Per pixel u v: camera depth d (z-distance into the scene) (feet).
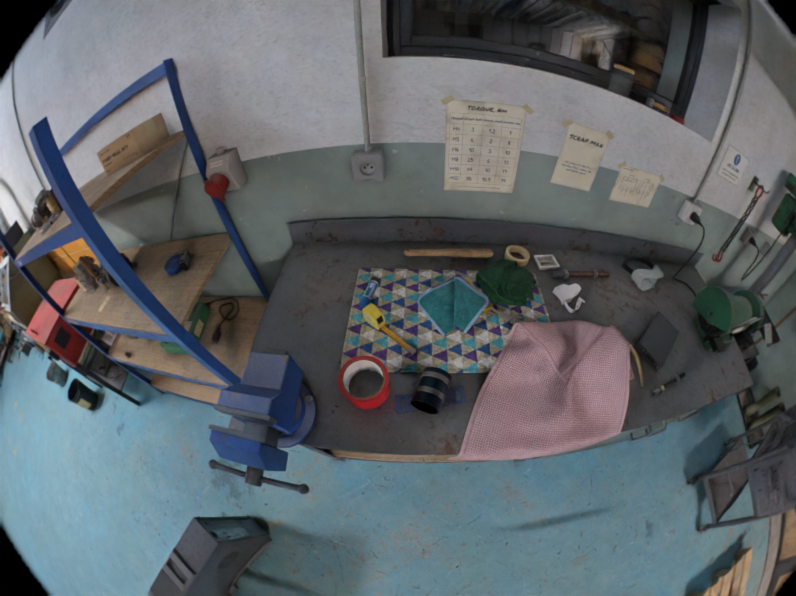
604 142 1.909
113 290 2.326
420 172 2.411
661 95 1.668
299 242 2.975
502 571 2.758
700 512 2.421
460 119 1.966
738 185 1.680
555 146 2.056
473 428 1.754
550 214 2.679
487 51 1.794
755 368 3.754
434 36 1.735
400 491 3.742
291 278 2.644
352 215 2.821
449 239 2.918
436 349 2.141
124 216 2.490
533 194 2.508
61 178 0.593
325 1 1.109
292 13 1.150
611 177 2.193
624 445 3.859
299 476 3.816
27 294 1.985
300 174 2.400
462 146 2.171
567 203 2.538
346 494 3.681
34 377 3.621
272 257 3.310
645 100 1.775
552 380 1.943
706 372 1.804
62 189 0.627
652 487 3.182
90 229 0.942
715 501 2.184
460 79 1.679
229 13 1.001
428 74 1.661
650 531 2.609
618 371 1.632
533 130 1.969
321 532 3.227
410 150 2.231
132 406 4.138
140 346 3.218
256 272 3.414
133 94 1.221
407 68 1.623
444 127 2.039
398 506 3.580
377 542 3.179
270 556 2.819
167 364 3.066
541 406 1.813
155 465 3.429
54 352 2.045
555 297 2.467
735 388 1.602
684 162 1.790
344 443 1.699
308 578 2.657
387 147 2.209
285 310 2.398
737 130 1.163
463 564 2.906
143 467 3.319
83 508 1.962
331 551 3.026
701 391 1.689
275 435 1.507
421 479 3.869
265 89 1.663
